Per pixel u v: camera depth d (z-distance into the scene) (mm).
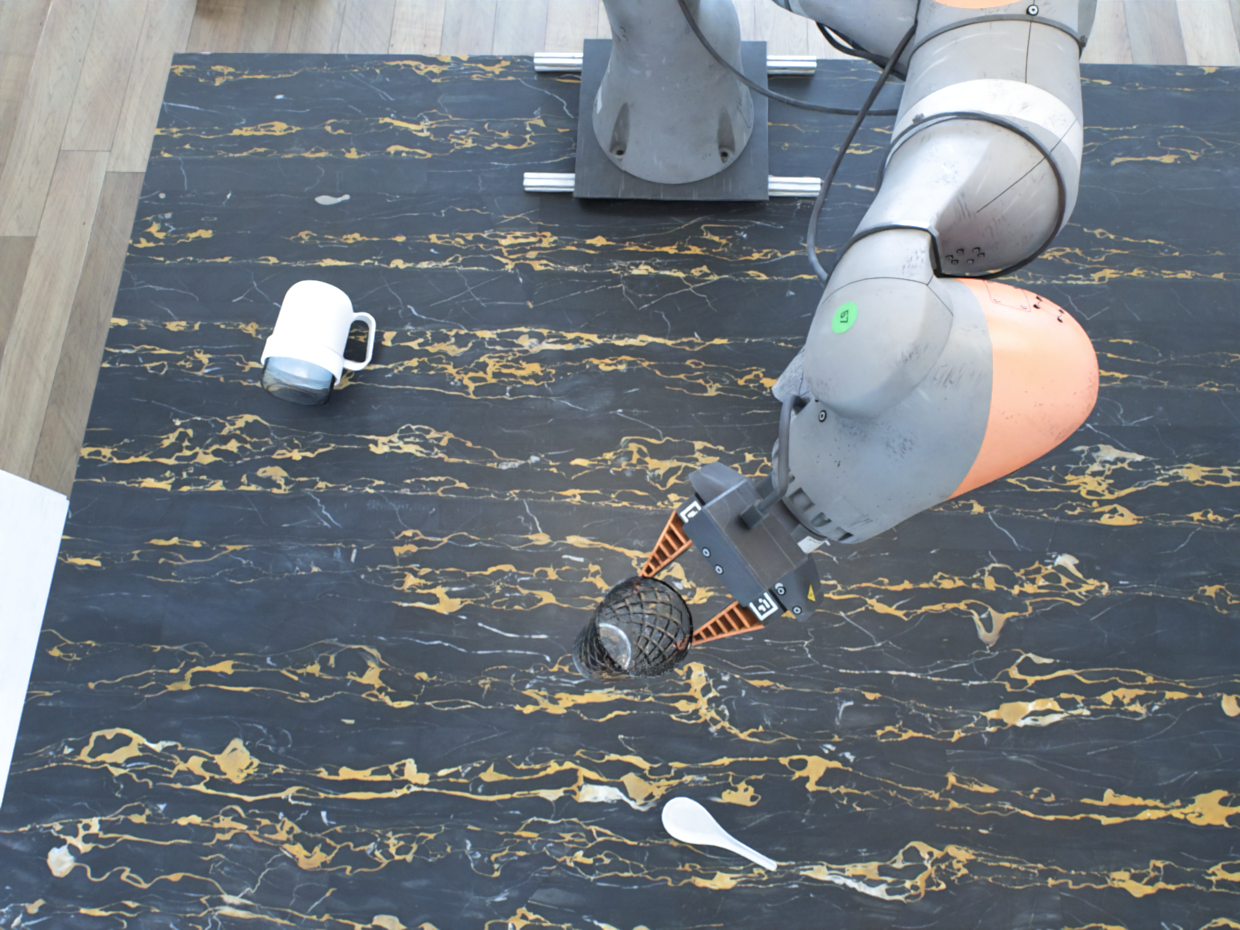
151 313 1288
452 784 1082
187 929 1043
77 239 2393
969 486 566
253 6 2610
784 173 1322
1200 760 1061
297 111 1385
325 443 1219
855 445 563
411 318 1271
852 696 1097
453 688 1116
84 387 2262
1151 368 1212
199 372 1257
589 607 1141
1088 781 1059
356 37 2563
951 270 665
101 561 1180
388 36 2560
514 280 1284
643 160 1267
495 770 1085
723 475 674
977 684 1096
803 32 2515
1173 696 1084
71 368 2279
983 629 1116
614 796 1072
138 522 1194
